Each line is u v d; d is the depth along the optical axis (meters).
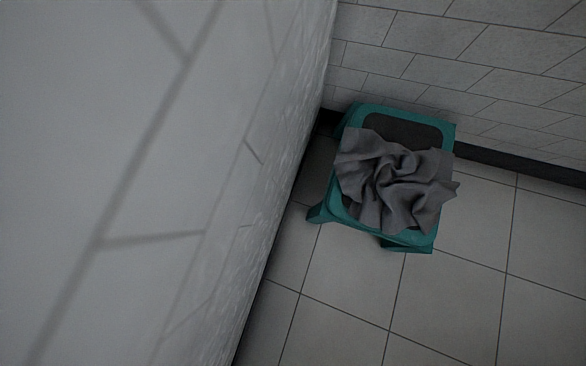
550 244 0.621
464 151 0.666
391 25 0.373
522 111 0.453
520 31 0.317
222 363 0.395
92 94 0.050
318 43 0.312
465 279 0.623
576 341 0.560
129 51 0.055
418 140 0.483
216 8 0.082
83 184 0.055
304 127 0.468
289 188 0.573
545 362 0.556
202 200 0.119
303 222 0.717
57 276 0.056
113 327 0.082
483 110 0.486
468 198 0.678
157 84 0.067
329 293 0.654
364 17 0.375
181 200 0.100
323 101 0.671
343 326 0.628
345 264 0.670
